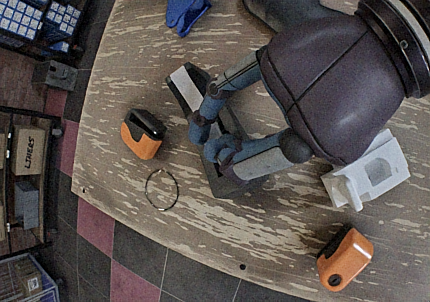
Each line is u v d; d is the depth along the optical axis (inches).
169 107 11.78
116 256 54.79
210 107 6.55
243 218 10.02
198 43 11.20
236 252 10.09
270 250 9.45
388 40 2.31
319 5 8.32
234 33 10.40
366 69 2.60
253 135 9.95
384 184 6.73
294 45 3.14
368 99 2.70
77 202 62.15
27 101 66.82
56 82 58.11
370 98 2.69
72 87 64.71
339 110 2.89
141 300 51.35
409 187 7.00
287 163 3.90
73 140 63.44
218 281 42.67
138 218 12.51
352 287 7.73
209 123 7.21
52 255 71.78
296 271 8.89
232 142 6.91
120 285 54.53
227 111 8.87
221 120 8.91
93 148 14.33
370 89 2.65
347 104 2.82
